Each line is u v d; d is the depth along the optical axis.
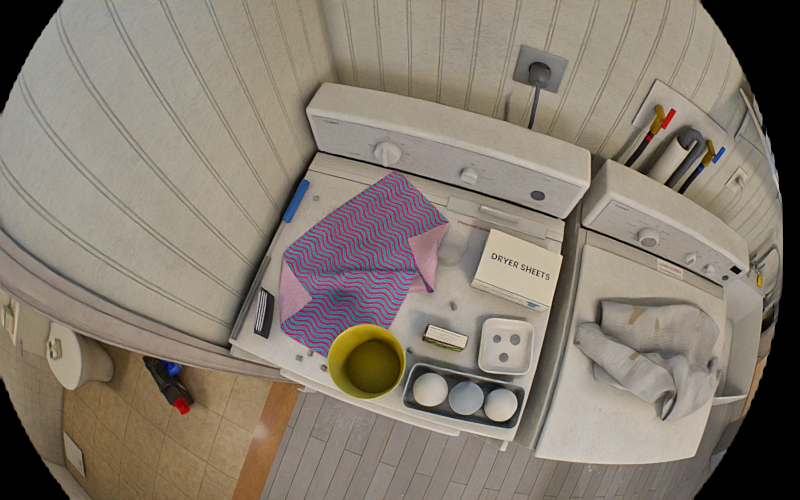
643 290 0.739
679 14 0.336
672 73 0.505
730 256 0.594
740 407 1.061
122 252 0.448
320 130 0.879
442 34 0.742
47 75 0.192
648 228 0.710
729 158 0.555
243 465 1.438
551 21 0.585
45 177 0.261
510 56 0.727
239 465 1.438
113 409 1.533
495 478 1.357
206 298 0.715
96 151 0.344
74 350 1.241
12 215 0.206
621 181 0.695
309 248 0.866
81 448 1.372
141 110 0.401
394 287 0.809
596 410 0.642
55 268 0.310
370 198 0.909
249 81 0.628
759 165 0.435
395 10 0.716
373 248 0.856
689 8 0.282
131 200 0.443
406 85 0.946
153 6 0.319
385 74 0.932
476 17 0.661
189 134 0.526
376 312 0.796
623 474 1.235
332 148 0.938
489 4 0.614
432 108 0.796
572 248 0.862
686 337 0.649
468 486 1.354
